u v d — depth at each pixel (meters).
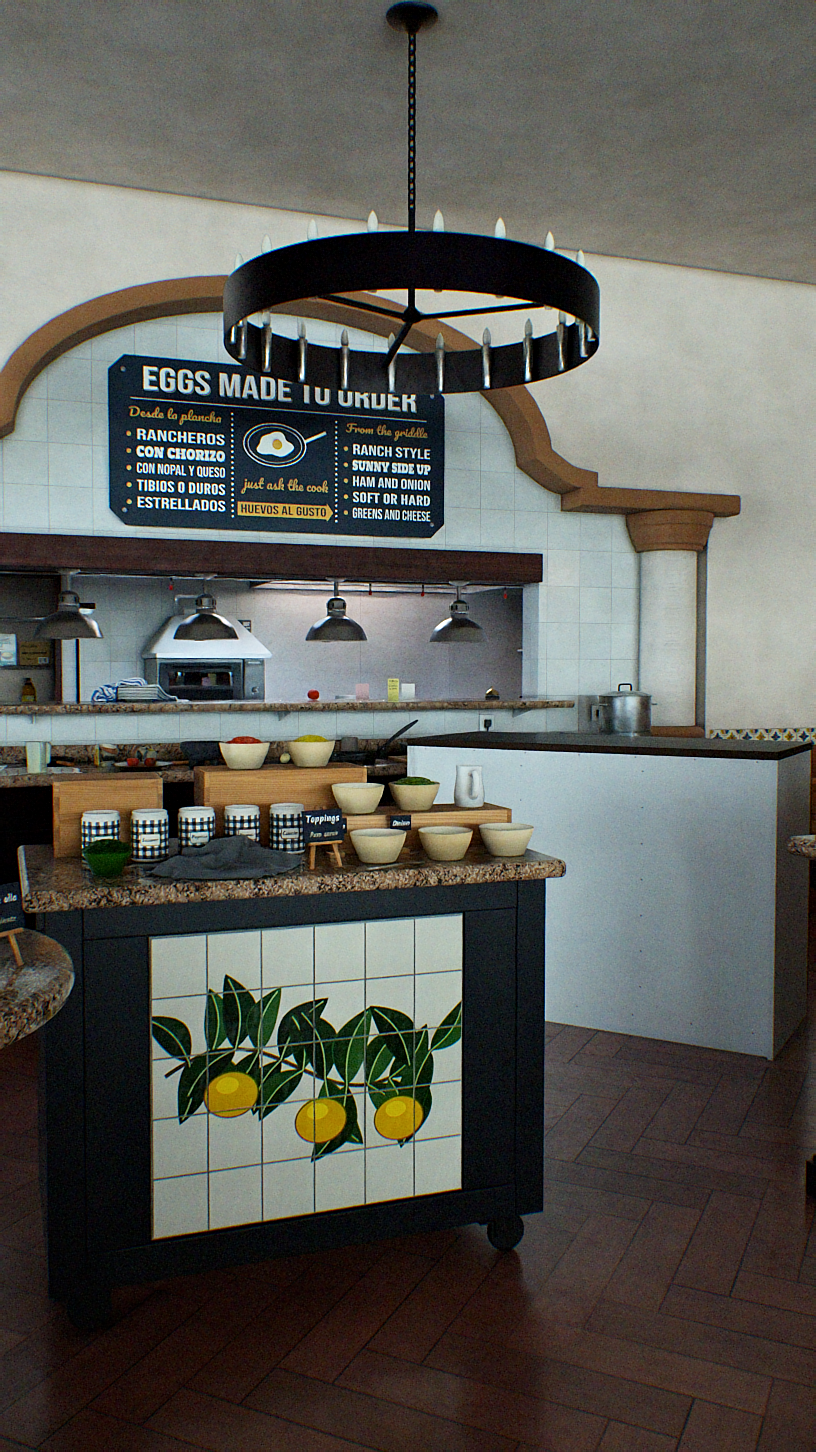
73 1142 2.231
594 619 6.364
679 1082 3.721
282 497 5.673
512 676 10.158
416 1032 2.471
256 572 5.673
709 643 6.509
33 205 5.184
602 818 4.221
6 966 1.703
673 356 6.349
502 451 6.131
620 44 4.091
